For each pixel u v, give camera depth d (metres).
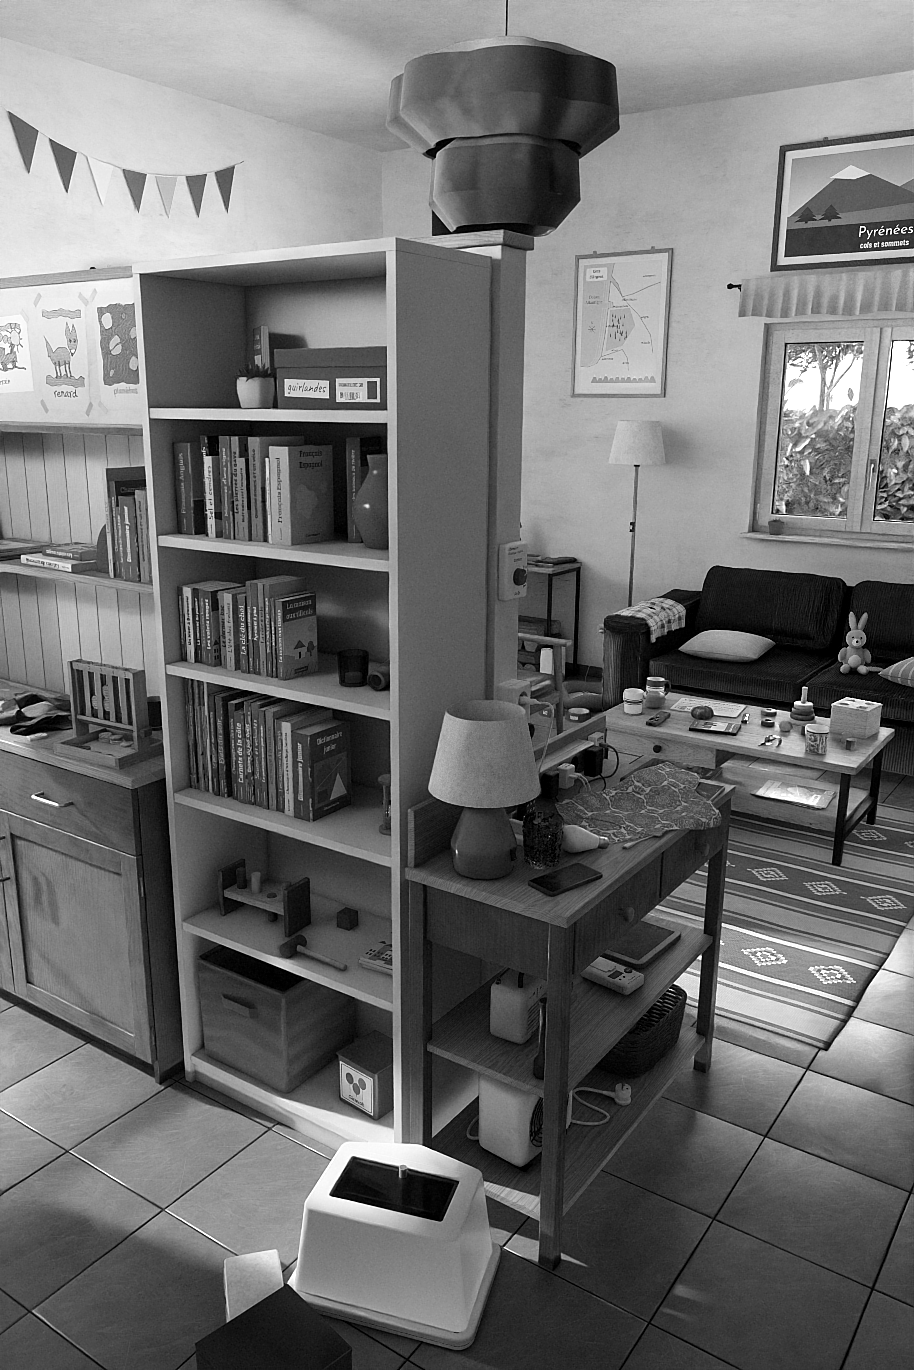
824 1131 2.637
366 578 2.523
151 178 5.646
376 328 2.359
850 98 5.459
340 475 2.503
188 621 2.520
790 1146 2.585
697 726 4.438
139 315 2.326
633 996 2.478
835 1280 2.188
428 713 2.231
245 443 2.339
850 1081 2.832
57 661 3.279
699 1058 2.860
